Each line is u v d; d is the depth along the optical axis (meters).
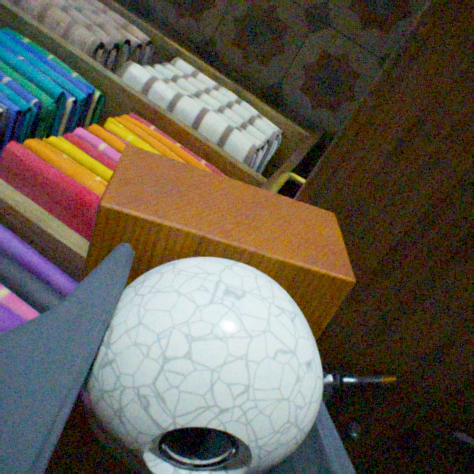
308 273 0.091
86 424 0.135
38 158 0.491
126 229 0.085
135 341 0.065
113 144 0.601
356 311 0.345
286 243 0.094
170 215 0.086
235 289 0.070
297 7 1.044
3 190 0.394
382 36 1.013
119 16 1.037
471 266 0.306
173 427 0.064
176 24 1.144
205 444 0.069
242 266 0.078
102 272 0.072
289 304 0.075
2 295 0.344
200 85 0.976
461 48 0.262
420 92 0.276
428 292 0.322
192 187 0.097
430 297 0.322
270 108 1.039
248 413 0.065
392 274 0.325
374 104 0.287
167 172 0.098
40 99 0.609
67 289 0.378
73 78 0.690
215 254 0.088
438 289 0.318
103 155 0.570
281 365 0.066
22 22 0.719
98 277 0.070
